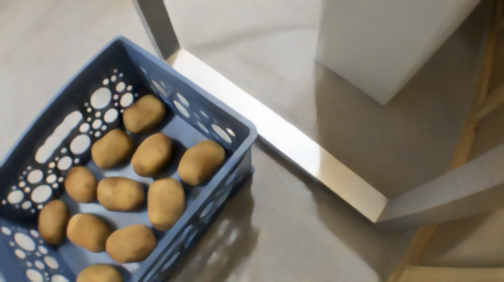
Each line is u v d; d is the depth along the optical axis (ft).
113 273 1.192
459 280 0.719
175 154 1.576
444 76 1.801
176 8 2.147
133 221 1.413
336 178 1.410
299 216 1.426
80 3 2.328
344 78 1.766
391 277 1.227
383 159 1.543
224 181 1.114
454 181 0.750
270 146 1.567
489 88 1.519
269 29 1.992
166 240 0.865
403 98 1.718
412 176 1.491
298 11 2.079
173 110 1.663
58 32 2.155
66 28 2.166
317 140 1.605
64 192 1.479
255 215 1.435
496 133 1.140
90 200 1.351
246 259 1.339
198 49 1.926
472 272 0.682
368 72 1.536
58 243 1.294
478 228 0.858
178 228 0.882
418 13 0.965
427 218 0.873
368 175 1.506
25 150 1.095
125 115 1.522
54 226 1.255
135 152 1.450
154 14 1.425
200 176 1.366
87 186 1.338
